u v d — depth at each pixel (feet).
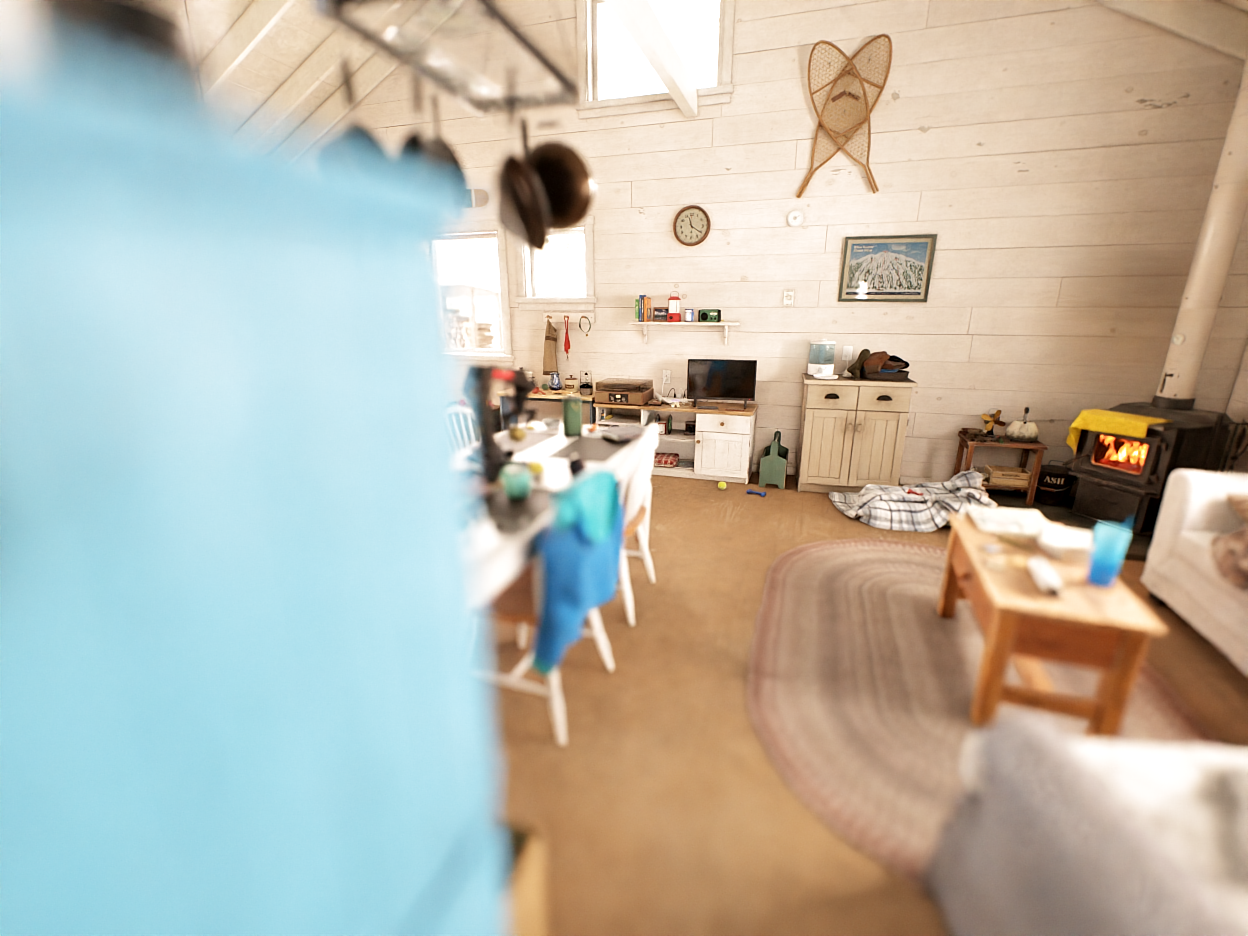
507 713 6.654
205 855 1.286
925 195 13.099
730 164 14.215
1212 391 12.410
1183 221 11.804
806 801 5.449
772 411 15.549
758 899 4.572
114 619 1.069
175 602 1.173
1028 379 13.442
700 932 4.333
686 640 8.084
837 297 14.265
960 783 5.634
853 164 13.386
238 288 1.241
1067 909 3.056
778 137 13.722
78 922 1.057
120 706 1.092
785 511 13.073
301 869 1.556
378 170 1.479
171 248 1.106
